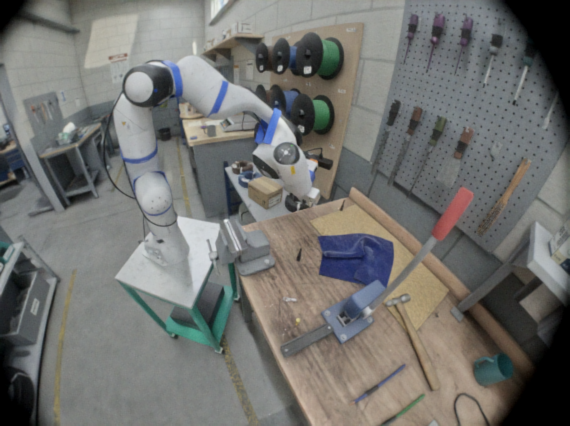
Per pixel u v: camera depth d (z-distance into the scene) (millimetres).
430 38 410
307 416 324
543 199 253
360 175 933
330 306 554
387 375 380
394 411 303
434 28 357
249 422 806
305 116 933
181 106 3052
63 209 2143
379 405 323
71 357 890
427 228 649
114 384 848
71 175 2462
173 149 3783
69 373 800
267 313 537
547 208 245
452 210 251
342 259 689
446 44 374
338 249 725
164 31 2984
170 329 1055
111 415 690
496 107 318
